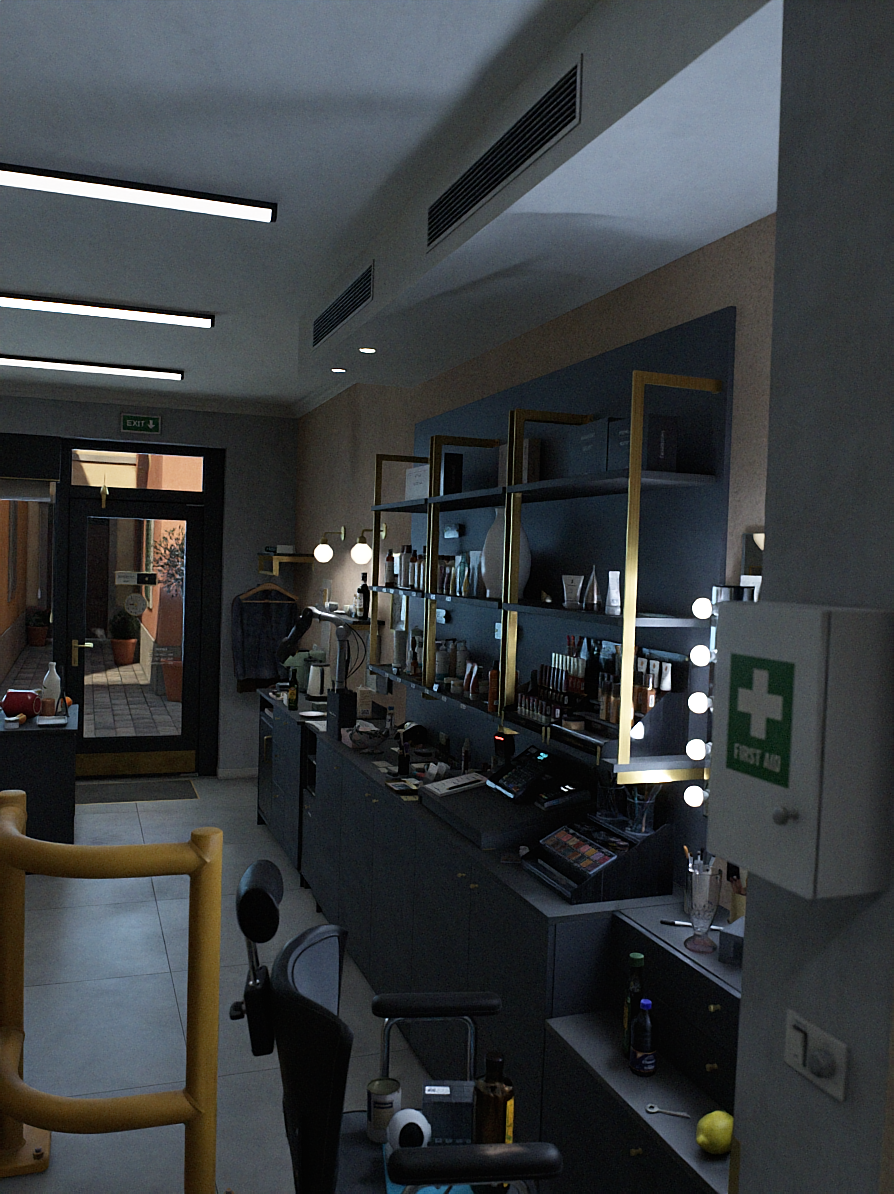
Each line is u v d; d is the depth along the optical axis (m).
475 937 2.863
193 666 7.698
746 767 1.312
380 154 2.823
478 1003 2.286
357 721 5.202
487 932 2.780
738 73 1.716
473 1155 1.677
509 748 3.539
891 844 1.239
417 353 4.191
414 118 2.582
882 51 1.272
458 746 4.283
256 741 7.763
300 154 2.839
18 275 4.186
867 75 1.297
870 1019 1.266
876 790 1.226
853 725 1.208
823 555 1.369
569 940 2.441
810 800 1.195
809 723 1.200
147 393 7.261
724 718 1.361
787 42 1.450
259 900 1.842
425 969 3.270
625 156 2.092
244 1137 2.940
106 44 2.235
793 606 1.268
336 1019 1.733
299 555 7.065
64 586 7.325
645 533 2.885
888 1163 1.211
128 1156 2.819
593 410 3.194
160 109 2.567
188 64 2.322
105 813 6.551
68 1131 2.361
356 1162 2.007
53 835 5.259
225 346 5.531
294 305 4.577
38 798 5.224
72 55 2.288
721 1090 2.035
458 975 2.985
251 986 1.893
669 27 1.753
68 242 3.716
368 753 4.362
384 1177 1.959
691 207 2.376
